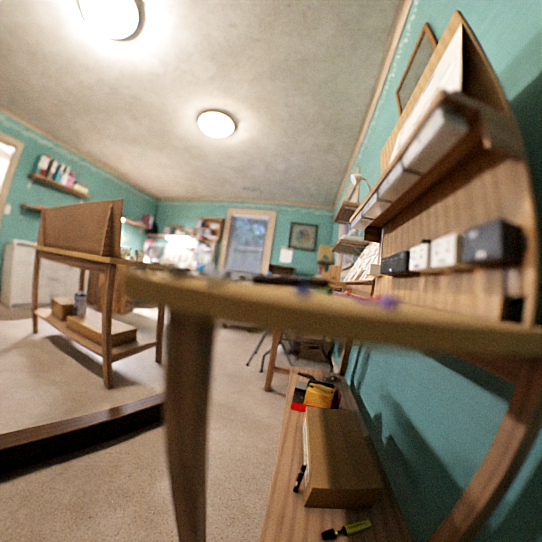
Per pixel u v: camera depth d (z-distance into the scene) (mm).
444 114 159
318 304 144
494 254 157
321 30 718
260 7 607
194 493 187
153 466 543
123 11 486
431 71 265
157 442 680
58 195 2032
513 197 147
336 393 860
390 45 682
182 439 191
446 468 277
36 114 1145
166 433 194
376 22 570
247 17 677
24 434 313
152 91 1297
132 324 2208
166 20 645
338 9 556
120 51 800
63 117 1346
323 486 346
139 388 1050
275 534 260
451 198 290
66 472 344
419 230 419
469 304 233
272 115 1647
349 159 2150
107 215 928
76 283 2235
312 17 639
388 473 494
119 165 2751
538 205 187
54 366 886
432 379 480
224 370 1595
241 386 1380
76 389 797
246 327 151
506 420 148
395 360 756
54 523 183
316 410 709
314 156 2251
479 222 218
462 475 224
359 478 362
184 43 848
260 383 1469
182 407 191
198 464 198
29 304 1536
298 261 3865
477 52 130
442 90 142
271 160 2505
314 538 248
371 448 575
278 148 2207
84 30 545
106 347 930
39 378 712
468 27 124
